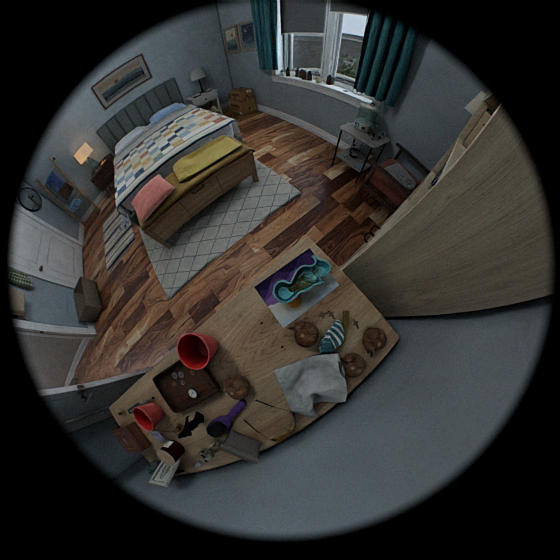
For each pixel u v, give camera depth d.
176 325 1.306
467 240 0.185
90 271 1.497
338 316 0.488
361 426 0.276
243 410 0.409
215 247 1.497
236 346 0.471
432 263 0.299
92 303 1.181
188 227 1.574
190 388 0.420
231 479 0.249
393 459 0.123
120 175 1.181
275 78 1.449
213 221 1.579
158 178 1.100
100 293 1.399
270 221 1.558
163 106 1.537
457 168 0.133
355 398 0.405
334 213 1.568
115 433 0.244
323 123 1.734
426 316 0.446
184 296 1.379
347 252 1.452
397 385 0.317
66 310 0.875
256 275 1.417
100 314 1.321
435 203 0.213
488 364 0.112
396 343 0.488
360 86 0.855
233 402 0.418
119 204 1.078
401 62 0.375
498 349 0.107
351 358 0.415
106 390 0.561
